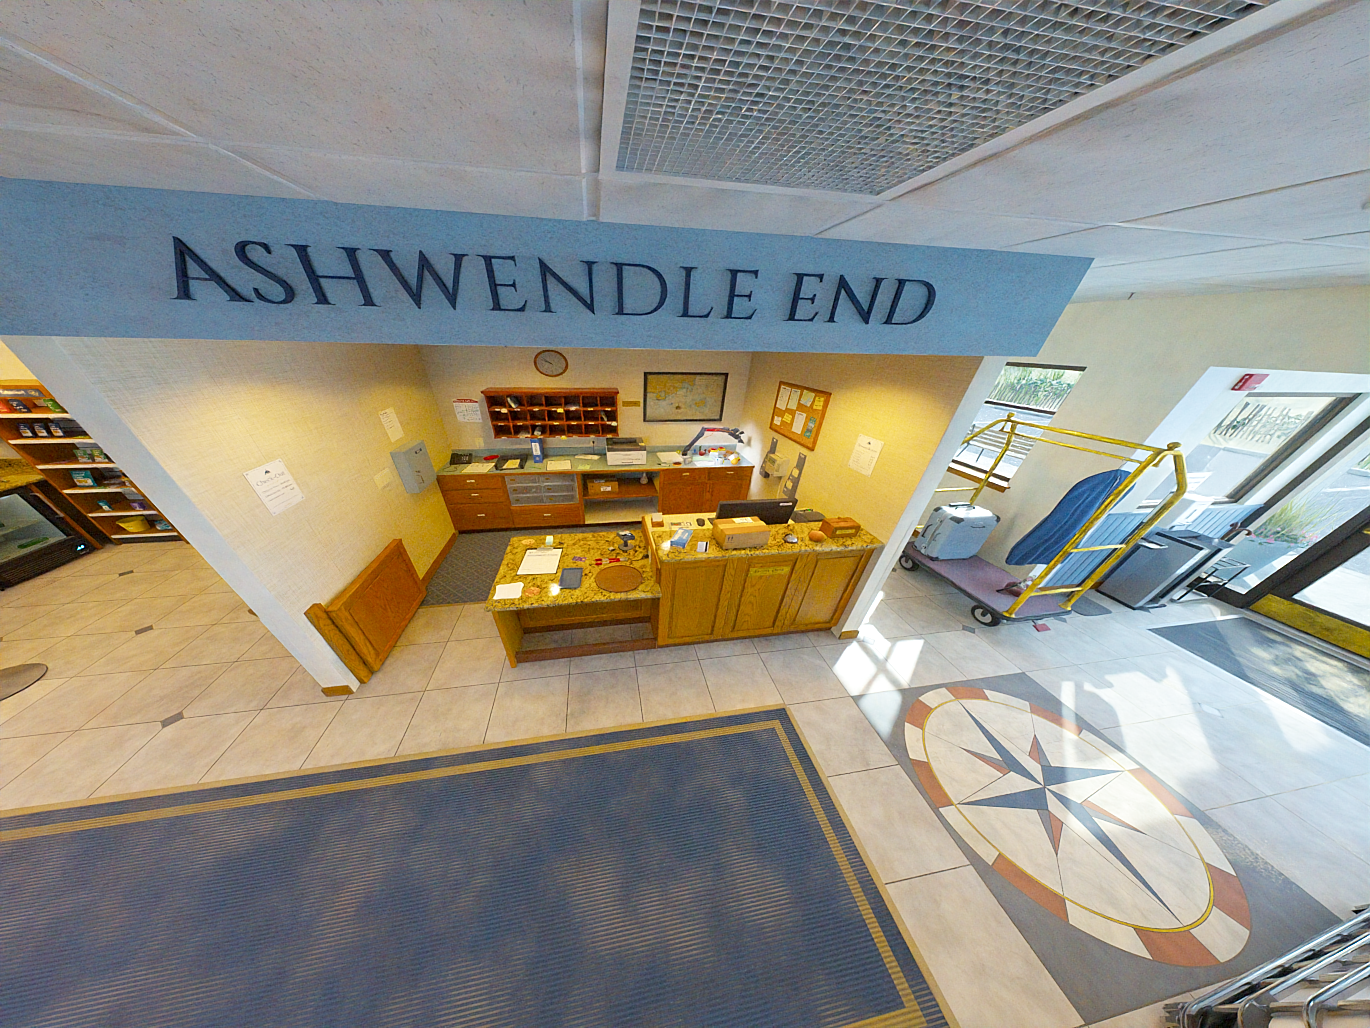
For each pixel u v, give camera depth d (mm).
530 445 3889
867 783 1757
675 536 2046
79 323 951
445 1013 1137
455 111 511
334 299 1002
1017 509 3001
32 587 2899
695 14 351
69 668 2232
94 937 1260
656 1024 1128
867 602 2406
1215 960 1273
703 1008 1157
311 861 1453
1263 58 381
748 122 533
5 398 2699
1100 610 2942
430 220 939
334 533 2059
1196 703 2199
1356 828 1638
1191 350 2076
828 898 1392
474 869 1443
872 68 416
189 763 1766
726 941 1286
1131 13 339
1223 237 988
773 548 2024
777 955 1260
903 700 2170
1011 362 3074
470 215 946
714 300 1147
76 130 596
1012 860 1508
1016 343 1390
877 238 1080
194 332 997
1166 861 1517
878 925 1330
